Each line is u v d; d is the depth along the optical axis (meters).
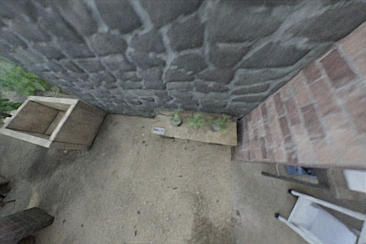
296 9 0.373
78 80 1.180
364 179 0.622
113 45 0.660
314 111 0.500
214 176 1.492
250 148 1.056
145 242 1.303
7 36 0.725
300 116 0.569
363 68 0.353
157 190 1.546
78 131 1.811
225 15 0.426
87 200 1.645
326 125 0.445
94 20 0.531
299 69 0.591
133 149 1.898
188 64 0.709
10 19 0.605
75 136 1.770
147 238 1.317
